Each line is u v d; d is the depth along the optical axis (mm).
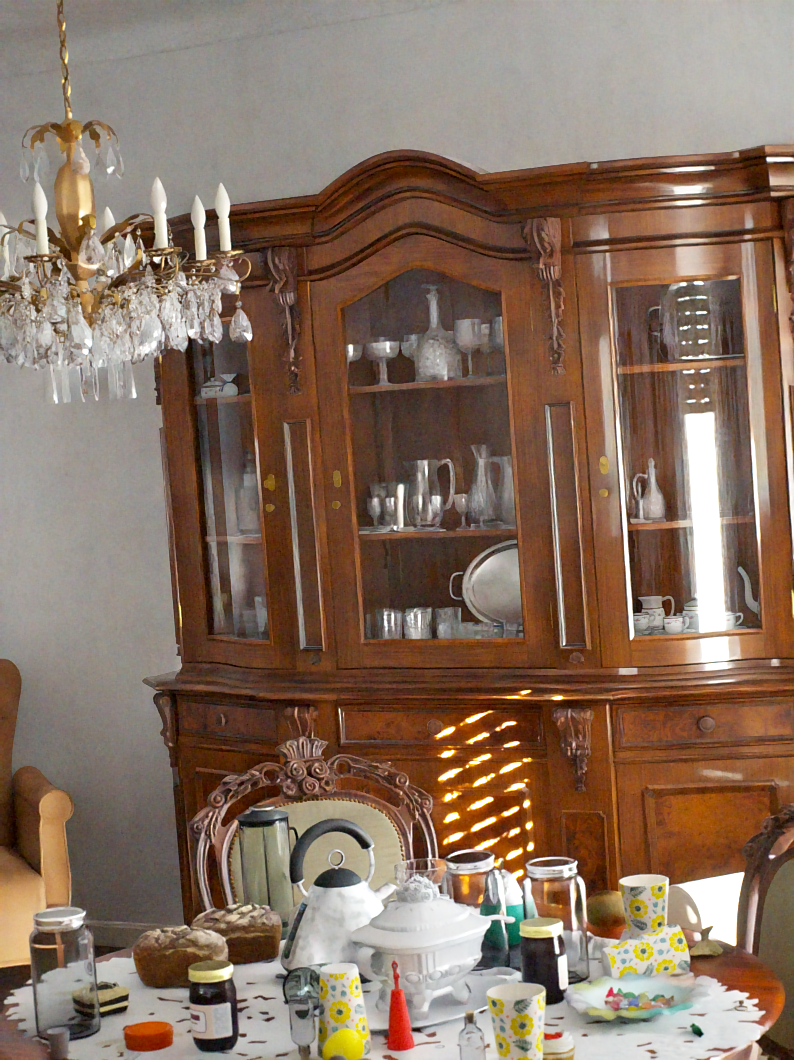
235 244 6527
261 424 6551
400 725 6349
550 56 6509
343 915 3918
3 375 7568
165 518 7303
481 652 6270
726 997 3663
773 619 6017
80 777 7566
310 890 3970
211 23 7024
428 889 3692
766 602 6021
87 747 7540
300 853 3945
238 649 6719
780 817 4082
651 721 6024
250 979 3999
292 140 6948
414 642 6362
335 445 6435
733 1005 3614
